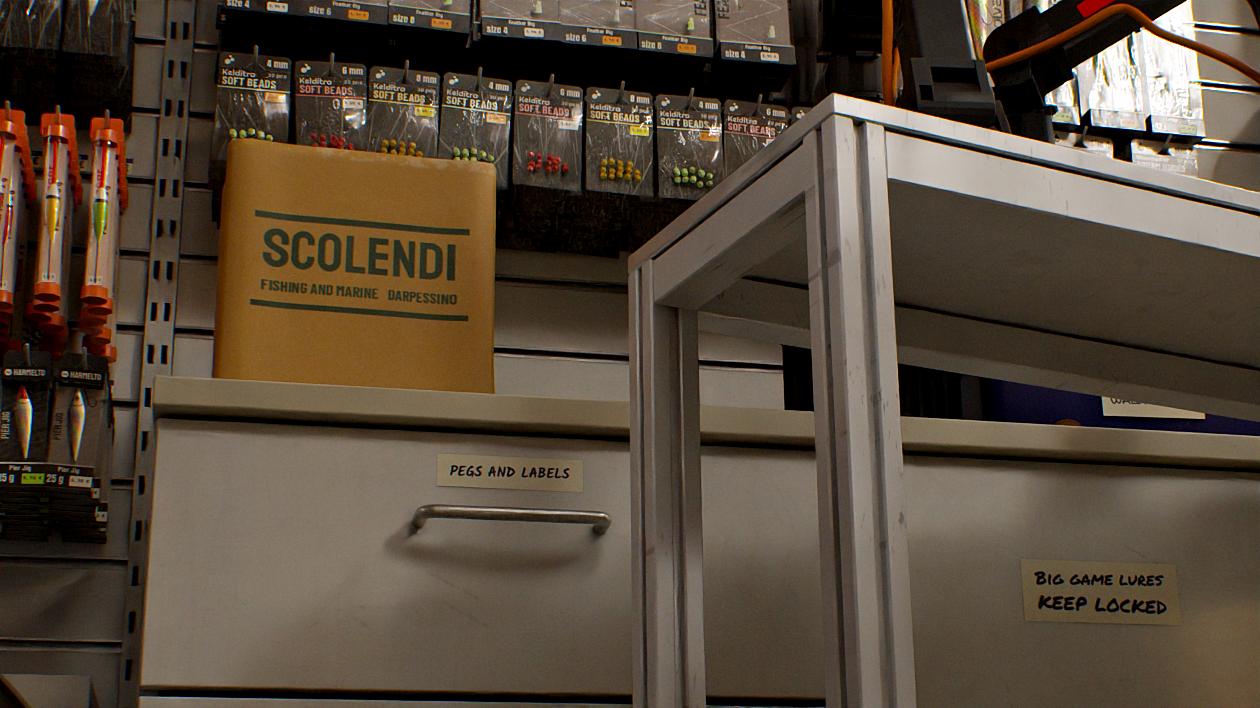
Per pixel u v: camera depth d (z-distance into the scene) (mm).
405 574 1694
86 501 1932
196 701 1616
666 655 1392
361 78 2129
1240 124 2629
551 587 1723
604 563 1743
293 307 1794
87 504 1942
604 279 2319
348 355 1794
